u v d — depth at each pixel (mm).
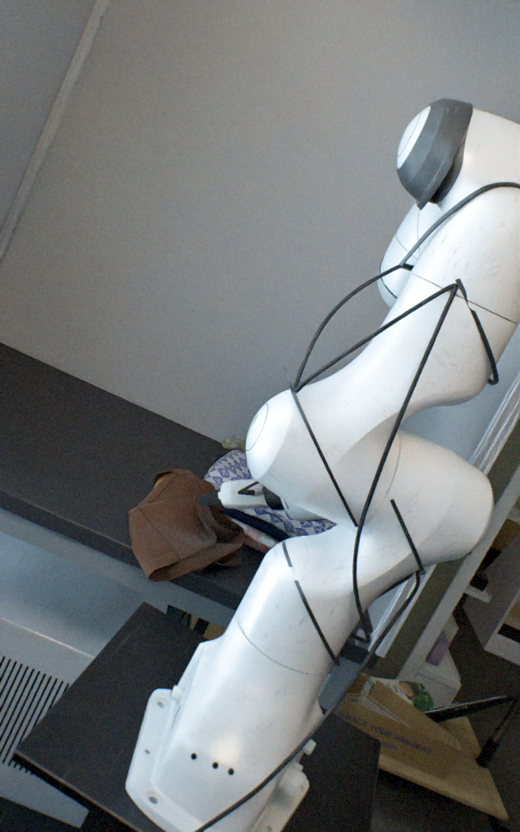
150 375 1734
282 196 1658
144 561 1150
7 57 1231
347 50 1601
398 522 780
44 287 1697
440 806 2300
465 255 741
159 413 1750
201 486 1322
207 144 1638
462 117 805
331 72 1610
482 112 823
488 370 768
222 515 1280
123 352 1724
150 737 831
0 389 1485
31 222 1671
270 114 1626
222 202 1661
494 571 3606
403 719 2276
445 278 747
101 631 1402
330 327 1711
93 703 854
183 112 1626
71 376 1724
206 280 1693
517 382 1116
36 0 1242
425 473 783
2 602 1354
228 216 1666
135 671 934
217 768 757
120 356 1726
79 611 1427
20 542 1545
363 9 1586
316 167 1646
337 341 1717
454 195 796
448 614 2650
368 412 758
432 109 819
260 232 1673
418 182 818
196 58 1606
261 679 809
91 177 1652
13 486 1175
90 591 1499
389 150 1639
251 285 1694
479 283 736
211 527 1258
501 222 735
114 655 944
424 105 1621
